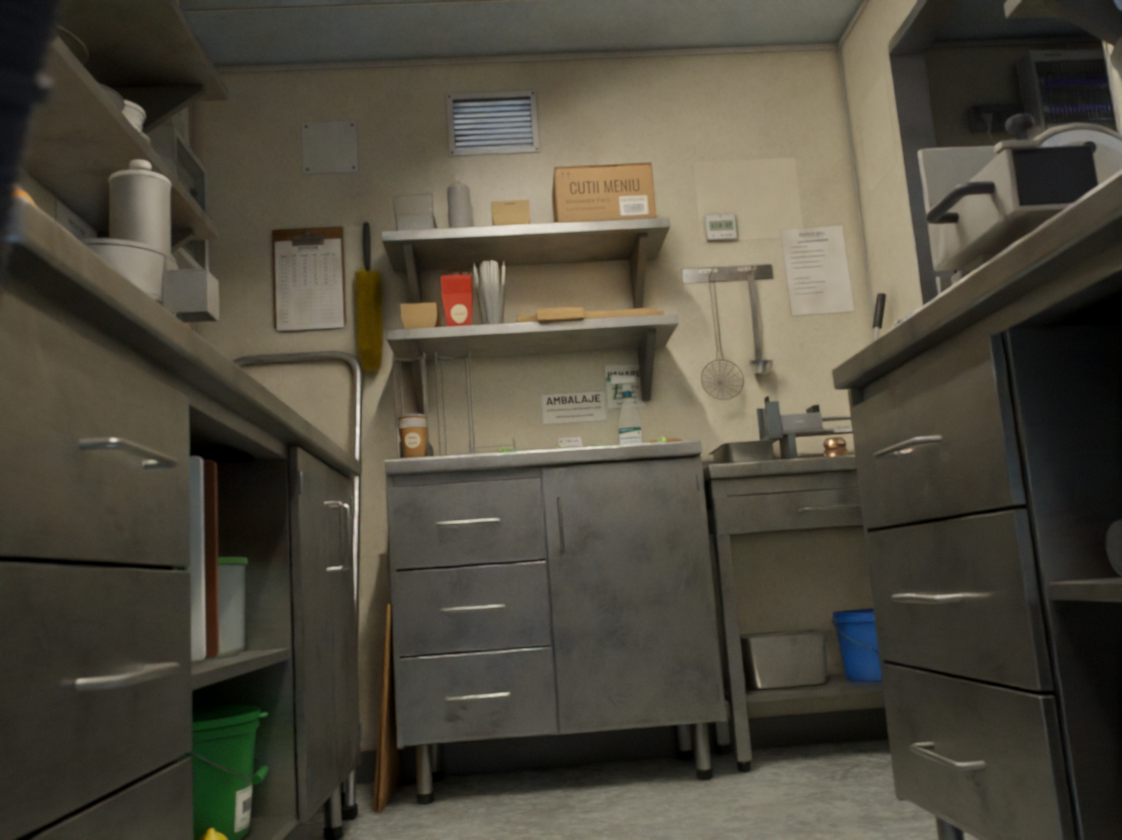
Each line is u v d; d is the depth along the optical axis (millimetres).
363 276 3096
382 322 3092
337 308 3121
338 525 2235
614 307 3180
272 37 3095
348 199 3192
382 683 2550
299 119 3228
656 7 3085
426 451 2729
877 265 3160
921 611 1464
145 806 1013
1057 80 3292
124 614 990
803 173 3292
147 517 1069
